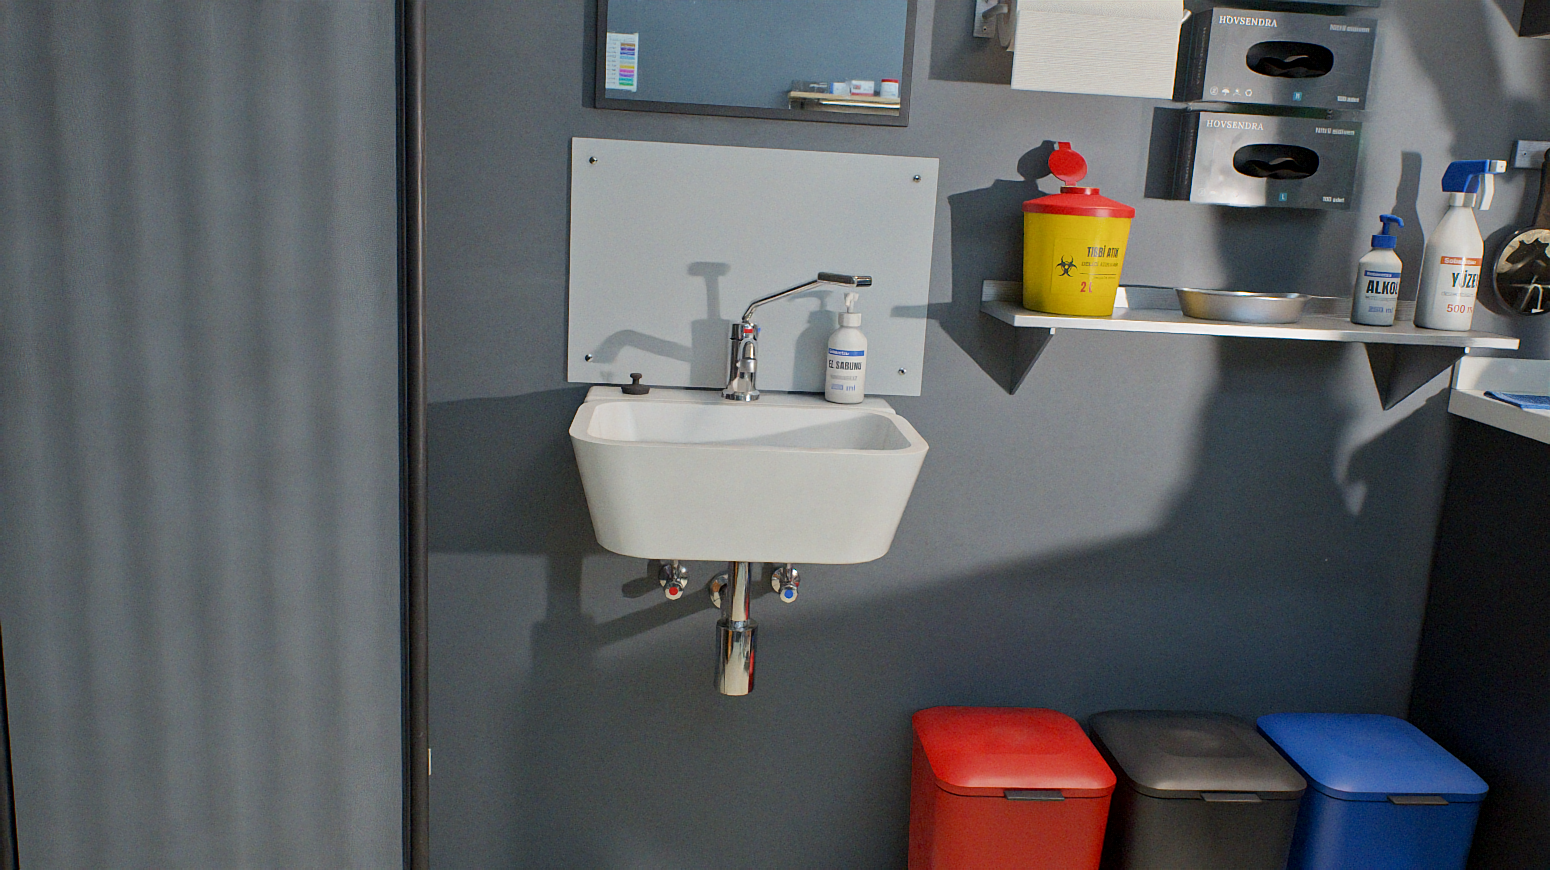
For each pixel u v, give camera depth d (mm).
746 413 1687
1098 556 1903
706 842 1955
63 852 1390
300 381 1302
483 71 1685
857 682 1917
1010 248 1792
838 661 1907
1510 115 1807
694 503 1451
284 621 1350
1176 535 1906
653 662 1884
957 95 1740
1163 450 1875
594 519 1494
